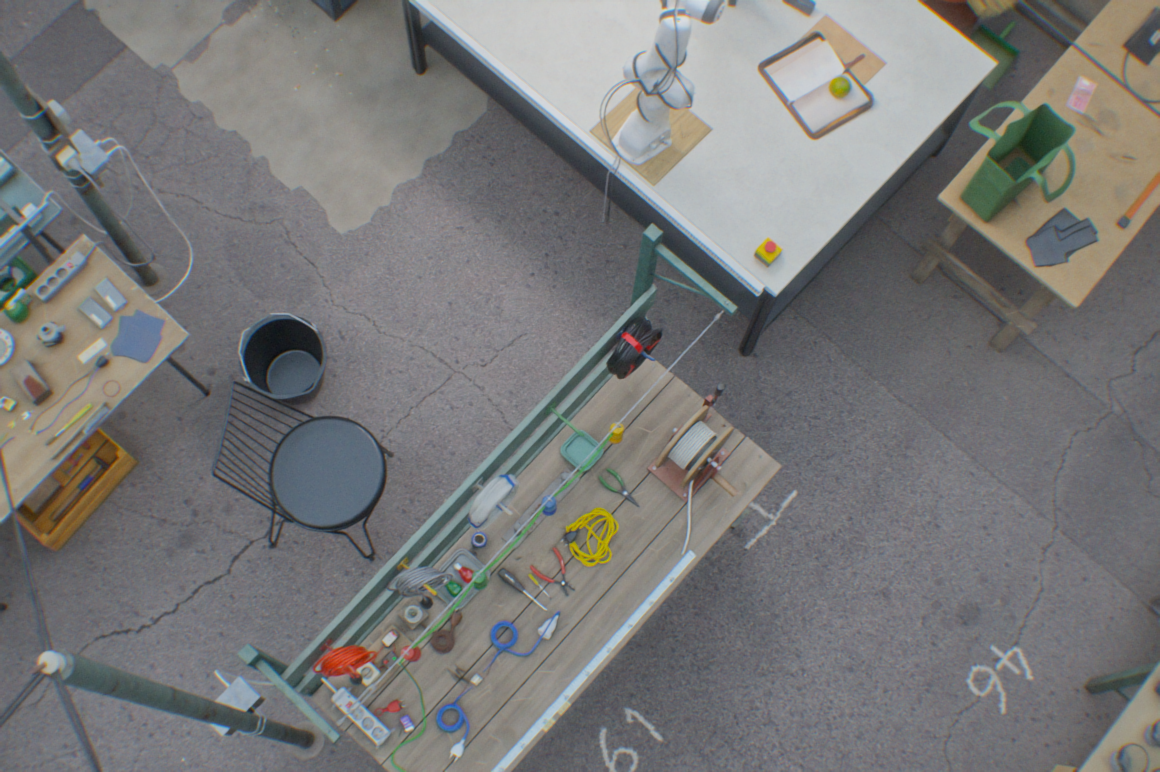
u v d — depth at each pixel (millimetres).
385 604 3953
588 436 4350
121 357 4456
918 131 4775
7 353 4437
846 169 4724
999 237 4617
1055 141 4523
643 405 4395
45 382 4426
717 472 4334
